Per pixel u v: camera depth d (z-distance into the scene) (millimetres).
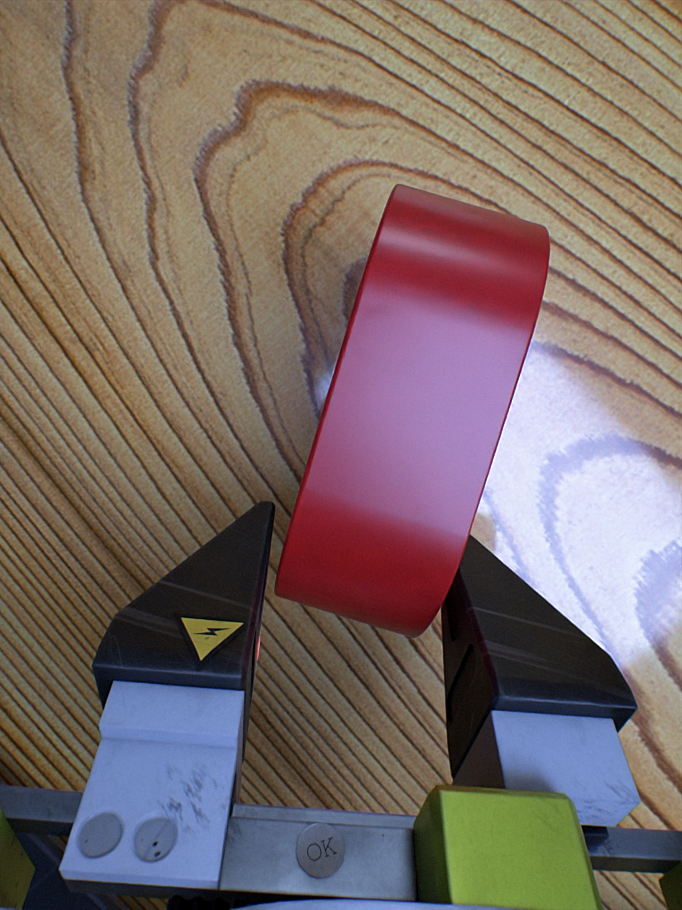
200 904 104
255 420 237
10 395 241
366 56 226
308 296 233
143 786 93
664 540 232
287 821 95
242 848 92
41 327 238
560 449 232
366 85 227
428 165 228
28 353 239
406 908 76
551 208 227
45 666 247
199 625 110
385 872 91
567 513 233
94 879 86
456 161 227
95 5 230
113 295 236
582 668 111
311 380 235
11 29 232
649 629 235
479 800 88
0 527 244
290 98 228
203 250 233
